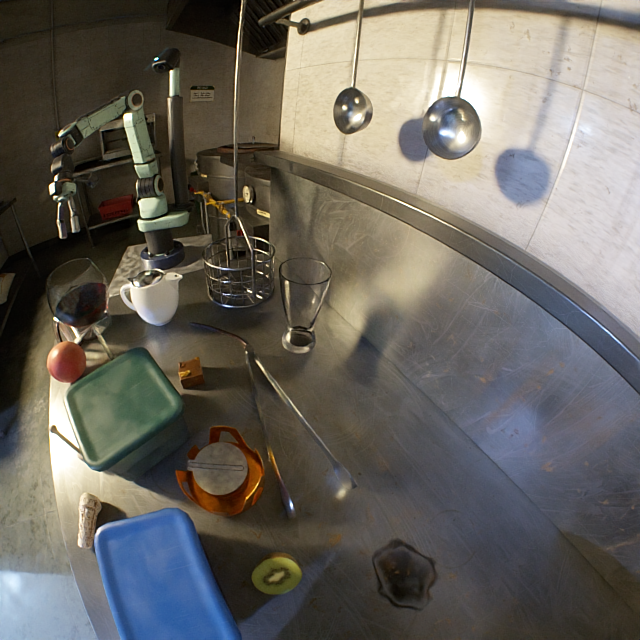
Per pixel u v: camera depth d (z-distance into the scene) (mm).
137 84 1876
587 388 227
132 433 270
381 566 264
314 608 220
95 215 2438
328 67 413
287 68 502
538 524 286
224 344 528
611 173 156
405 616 210
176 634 130
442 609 211
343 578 252
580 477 240
